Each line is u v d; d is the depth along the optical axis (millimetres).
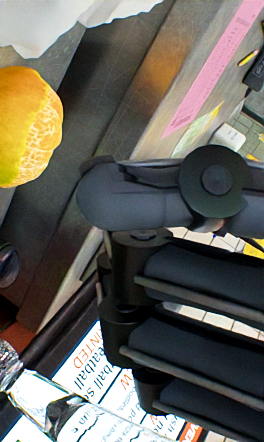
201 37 357
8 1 141
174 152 622
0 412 278
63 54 358
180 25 357
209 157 87
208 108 663
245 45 598
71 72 418
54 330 343
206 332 98
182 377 96
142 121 401
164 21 361
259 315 82
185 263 93
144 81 387
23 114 247
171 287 92
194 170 86
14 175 261
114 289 103
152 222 88
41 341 332
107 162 89
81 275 571
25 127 248
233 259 90
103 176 86
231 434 99
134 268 97
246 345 92
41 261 503
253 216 87
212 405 104
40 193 481
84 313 360
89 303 369
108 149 423
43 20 146
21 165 261
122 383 362
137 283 96
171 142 555
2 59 286
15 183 280
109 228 89
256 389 87
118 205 85
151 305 109
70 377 328
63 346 334
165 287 92
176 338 100
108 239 114
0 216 455
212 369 93
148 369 114
